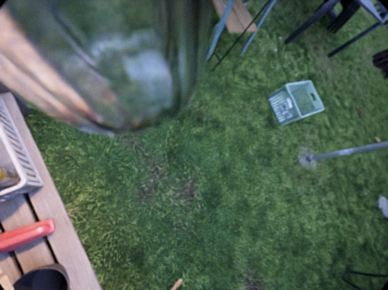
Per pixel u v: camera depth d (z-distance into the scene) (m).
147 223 0.950
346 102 2.762
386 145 1.269
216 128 1.347
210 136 1.281
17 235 0.501
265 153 1.546
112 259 0.835
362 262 1.771
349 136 2.394
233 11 1.398
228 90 1.553
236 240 1.152
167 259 0.943
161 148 1.109
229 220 1.190
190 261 0.997
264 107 1.702
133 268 0.864
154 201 0.999
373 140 2.857
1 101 0.615
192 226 1.028
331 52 2.864
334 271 1.503
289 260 1.326
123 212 0.897
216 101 1.418
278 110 1.816
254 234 1.252
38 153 0.638
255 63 1.823
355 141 2.445
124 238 0.881
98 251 0.809
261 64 1.927
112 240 0.856
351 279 1.615
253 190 1.335
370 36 5.067
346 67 3.187
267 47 2.068
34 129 0.792
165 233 0.978
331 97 2.524
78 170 0.872
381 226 2.145
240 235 1.197
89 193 0.866
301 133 1.869
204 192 1.147
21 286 0.485
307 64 2.469
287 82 2.083
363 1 1.957
